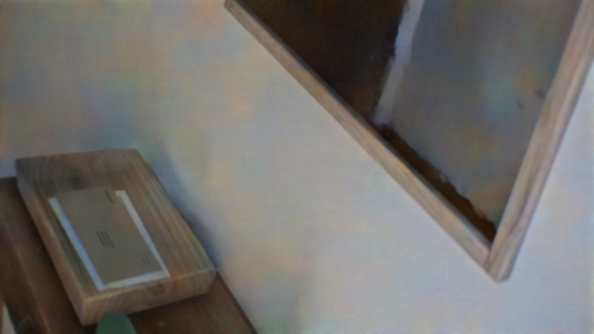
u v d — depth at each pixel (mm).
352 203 970
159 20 1396
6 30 2238
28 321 1127
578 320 709
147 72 1453
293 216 1080
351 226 975
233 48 1187
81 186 1296
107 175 1348
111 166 1354
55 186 1272
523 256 756
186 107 1329
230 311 1172
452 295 838
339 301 1005
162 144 1418
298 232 1073
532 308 751
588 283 698
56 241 1098
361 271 964
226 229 1240
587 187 692
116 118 1592
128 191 1329
